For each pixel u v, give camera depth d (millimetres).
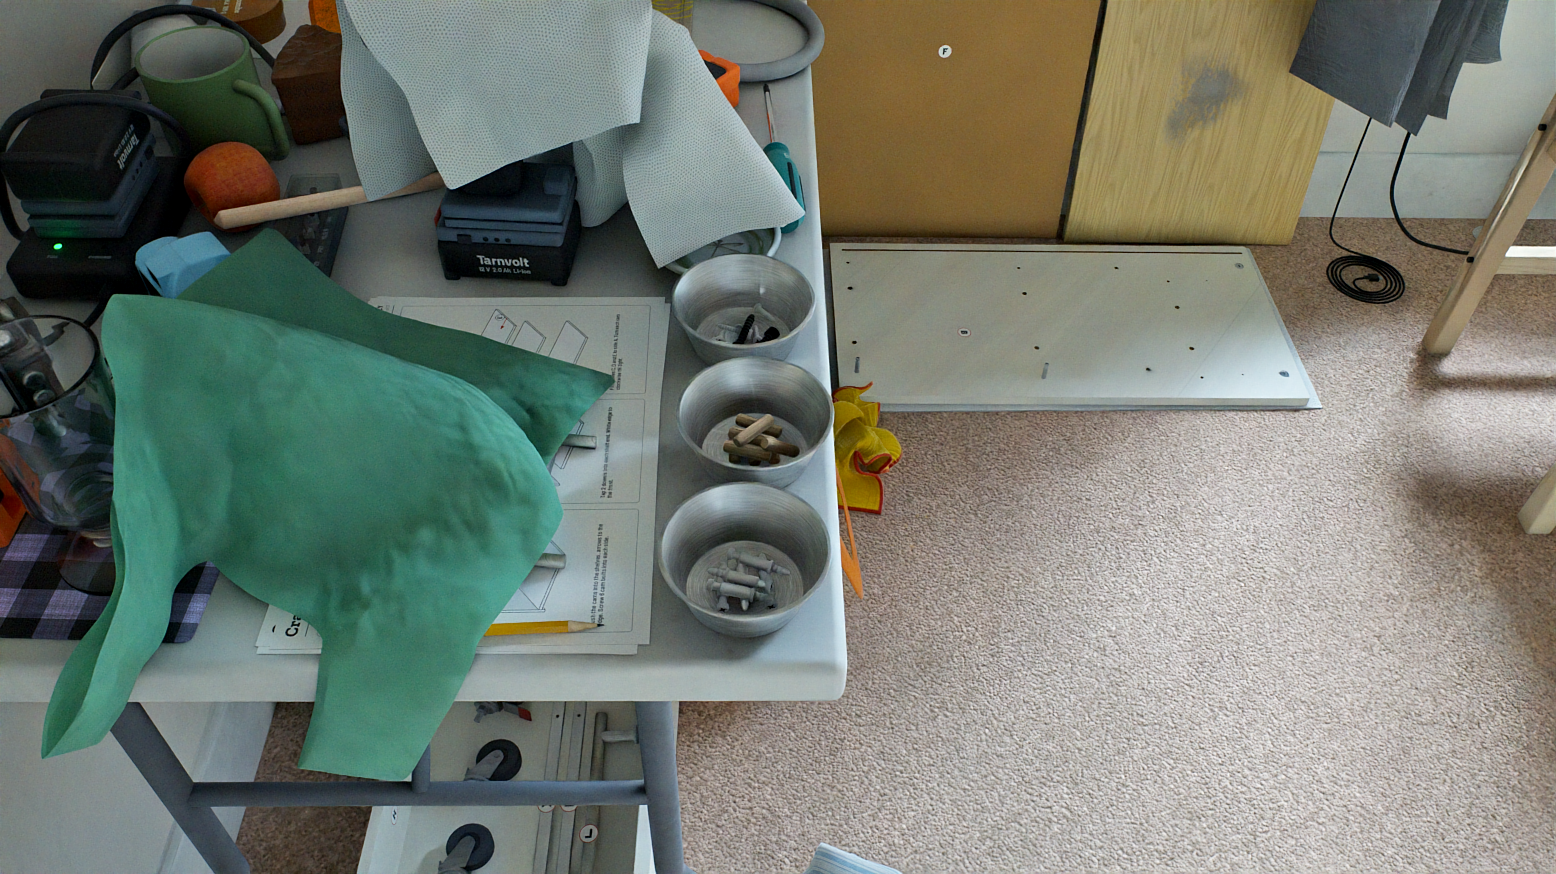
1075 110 1974
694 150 824
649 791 920
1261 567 1656
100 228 867
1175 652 1561
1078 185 2045
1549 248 1827
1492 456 1803
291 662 687
